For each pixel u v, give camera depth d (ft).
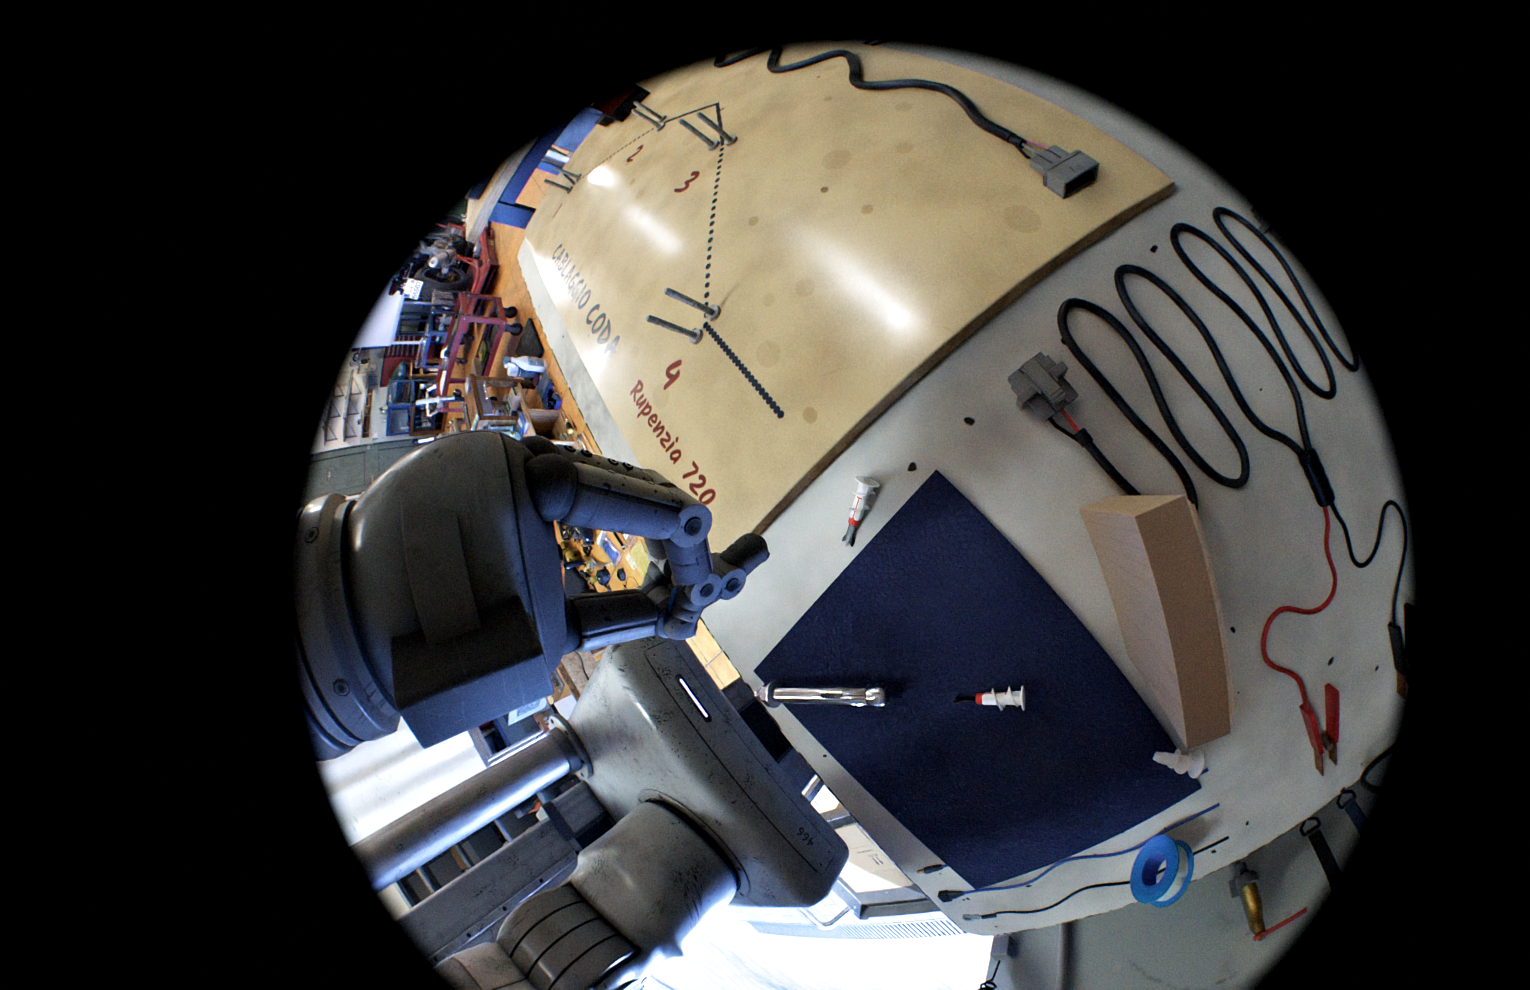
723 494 0.777
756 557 0.501
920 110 0.365
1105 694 0.603
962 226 0.449
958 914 0.913
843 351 0.596
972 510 0.623
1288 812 0.455
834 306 0.576
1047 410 0.510
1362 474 0.279
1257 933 0.613
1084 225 0.371
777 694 0.841
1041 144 0.312
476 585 0.176
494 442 0.181
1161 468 0.485
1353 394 0.243
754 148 0.505
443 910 0.532
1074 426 0.507
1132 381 0.466
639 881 0.705
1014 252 0.435
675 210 0.626
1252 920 0.678
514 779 0.904
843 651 0.802
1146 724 0.580
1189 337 0.396
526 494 0.197
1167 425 0.455
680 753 0.855
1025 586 0.620
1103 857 0.685
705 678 1.025
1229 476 0.433
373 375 6.171
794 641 0.847
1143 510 0.303
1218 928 0.910
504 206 0.800
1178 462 0.459
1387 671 0.291
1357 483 0.291
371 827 1.769
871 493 0.668
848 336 0.584
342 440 4.945
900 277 0.518
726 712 1.010
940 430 0.618
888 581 0.720
